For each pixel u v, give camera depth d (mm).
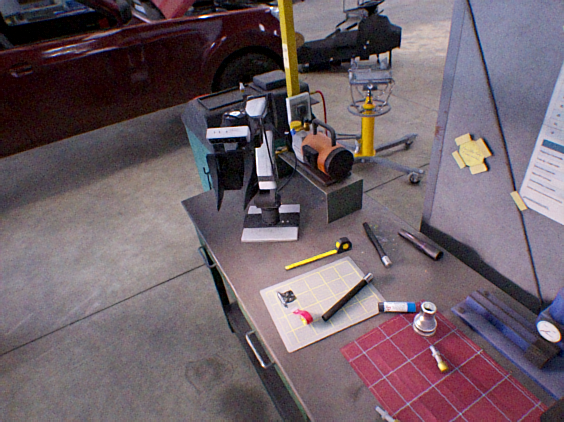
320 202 1380
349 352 886
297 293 1046
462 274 1036
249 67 3640
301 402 806
